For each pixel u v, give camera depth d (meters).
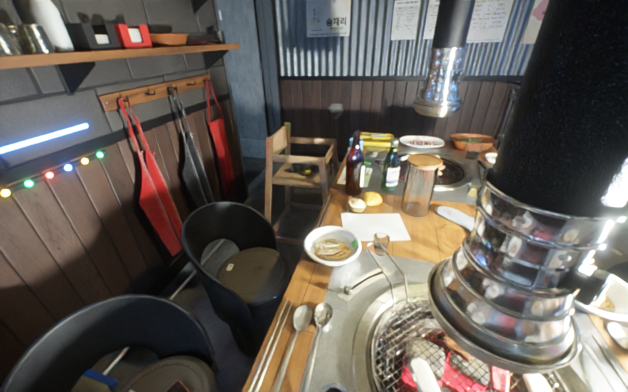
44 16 0.840
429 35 2.373
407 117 2.760
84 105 1.103
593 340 0.562
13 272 0.944
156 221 1.431
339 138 3.082
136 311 0.813
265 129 3.161
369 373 0.522
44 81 0.968
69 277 1.121
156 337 0.872
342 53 2.649
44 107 0.976
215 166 2.010
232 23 2.693
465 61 2.408
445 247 0.820
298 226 2.151
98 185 1.194
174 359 0.862
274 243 1.336
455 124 2.664
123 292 1.375
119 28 1.036
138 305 0.808
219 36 1.688
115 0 1.175
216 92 1.923
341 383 0.509
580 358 0.532
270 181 1.652
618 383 0.493
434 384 0.492
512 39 2.241
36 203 0.985
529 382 0.489
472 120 2.605
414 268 0.752
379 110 2.805
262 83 2.932
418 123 2.758
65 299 1.115
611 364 0.520
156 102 1.442
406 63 2.533
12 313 0.954
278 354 0.559
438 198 1.065
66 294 1.117
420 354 0.546
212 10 1.786
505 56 2.311
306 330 0.603
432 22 2.323
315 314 0.629
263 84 3.024
